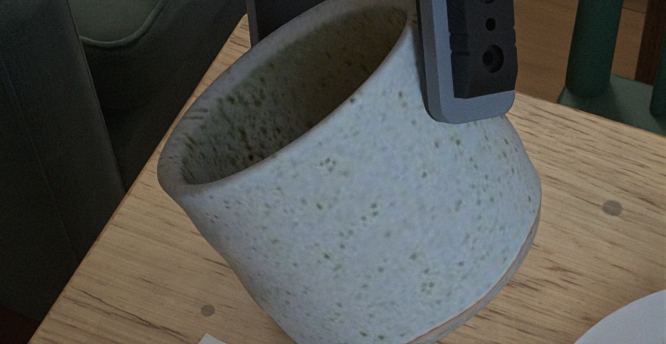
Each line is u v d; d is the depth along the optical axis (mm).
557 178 702
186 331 661
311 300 349
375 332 351
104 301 673
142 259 687
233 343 656
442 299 347
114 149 1320
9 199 1207
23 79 1088
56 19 1092
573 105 1106
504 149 356
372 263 340
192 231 695
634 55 1728
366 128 329
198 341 658
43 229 1241
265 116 400
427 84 334
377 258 340
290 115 403
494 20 328
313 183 331
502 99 340
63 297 676
